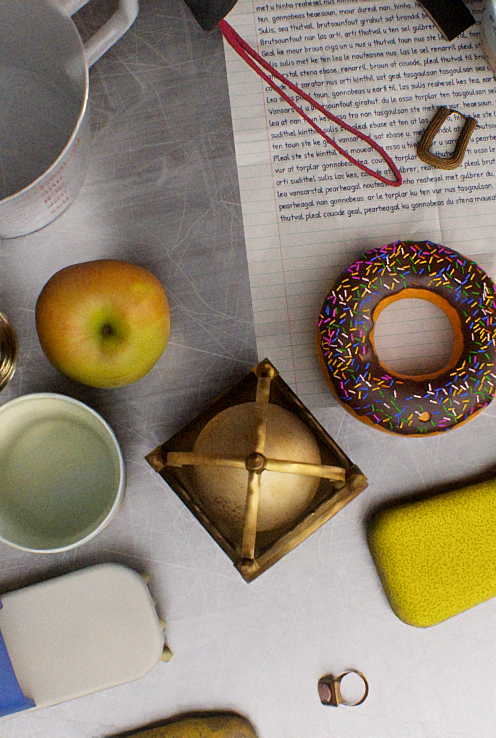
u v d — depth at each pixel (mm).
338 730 878
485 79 916
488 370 866
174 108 915
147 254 906
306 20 920
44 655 828
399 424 866
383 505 891
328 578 887
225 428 760
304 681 881
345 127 896
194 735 850
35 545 804
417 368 899
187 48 919
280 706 880
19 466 879
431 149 912
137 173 911
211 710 880
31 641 829
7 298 904
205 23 861
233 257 906
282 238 907
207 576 887
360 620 885
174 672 882
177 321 902
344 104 915
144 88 916
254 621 885
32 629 829
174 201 909
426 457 894
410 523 845
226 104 915
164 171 911
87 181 911
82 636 829
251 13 921
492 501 846
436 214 908
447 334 901
